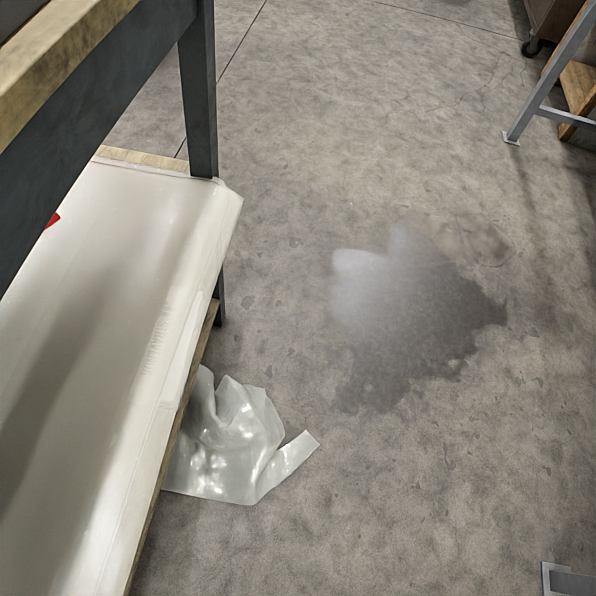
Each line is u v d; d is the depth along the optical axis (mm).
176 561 794
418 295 1178
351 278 1182
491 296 1205
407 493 909
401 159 1460
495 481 939
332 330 1095
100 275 534
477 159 1517
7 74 173
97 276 533
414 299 1170
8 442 419
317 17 1945
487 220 1360
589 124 1463
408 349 1090
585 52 1798
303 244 1222
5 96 170
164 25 353
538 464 968
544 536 884
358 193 1350
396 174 1417
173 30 374
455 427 997
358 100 1613
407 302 1162
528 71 1934
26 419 434
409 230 1295
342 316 1118
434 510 895
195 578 782
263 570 803
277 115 1508
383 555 839
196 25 430
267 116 1499
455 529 877
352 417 986
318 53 1766
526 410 1037
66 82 244
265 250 1198
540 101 1434
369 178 1391
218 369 1010
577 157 1618
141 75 338
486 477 942
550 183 1506
